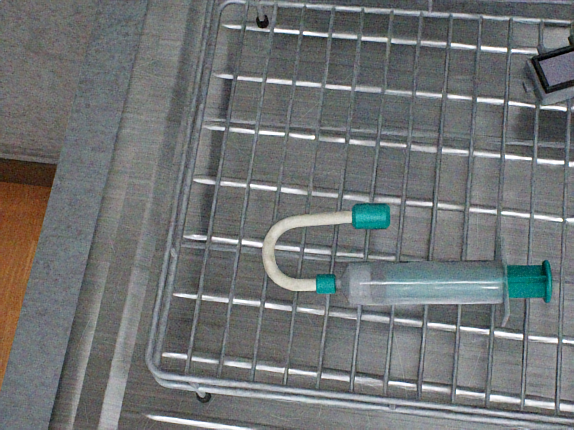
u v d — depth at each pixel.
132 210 0.793
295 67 0.791
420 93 0.812
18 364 0.759
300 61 0.834
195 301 0.769
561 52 0.756
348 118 0.772
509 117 0.801
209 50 0.802
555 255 0.759
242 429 0.730
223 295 0.766
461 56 0.823
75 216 0.798
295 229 0.783
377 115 0.811
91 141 0.820
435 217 0.738
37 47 1.335
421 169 0.792
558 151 0.788
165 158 0.809
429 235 0.772
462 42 0.825
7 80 1.439
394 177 0.791
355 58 0.789
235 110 0.823
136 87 0.829
